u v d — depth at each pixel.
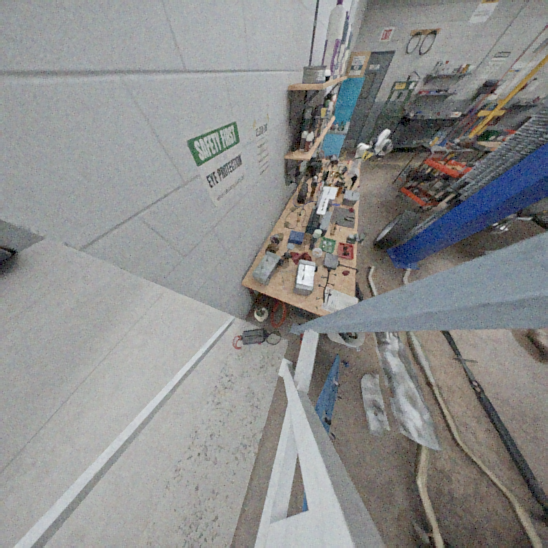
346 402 1.251
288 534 0.377
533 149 1.033
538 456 1.053
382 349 1.437
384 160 4.527
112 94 0.242
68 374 1.420
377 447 1.098
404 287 0.255
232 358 1.466
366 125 4.749
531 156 1.029
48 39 0.181
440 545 0.813
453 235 1.534
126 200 0.304
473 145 2.679
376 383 1.313
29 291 1.998
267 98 0.671
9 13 0.157
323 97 1.826
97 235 0.279
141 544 0.892
